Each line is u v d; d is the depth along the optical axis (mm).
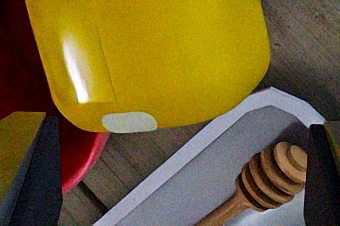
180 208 430
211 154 411
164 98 197
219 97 202
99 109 206
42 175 113
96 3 196
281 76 386
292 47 379
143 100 199
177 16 193
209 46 198
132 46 196
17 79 423
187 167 416
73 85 206
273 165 375
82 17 199
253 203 384
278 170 373
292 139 392
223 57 202
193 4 194
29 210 104
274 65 385
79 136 376
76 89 206
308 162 121
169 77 196
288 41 379
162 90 197
